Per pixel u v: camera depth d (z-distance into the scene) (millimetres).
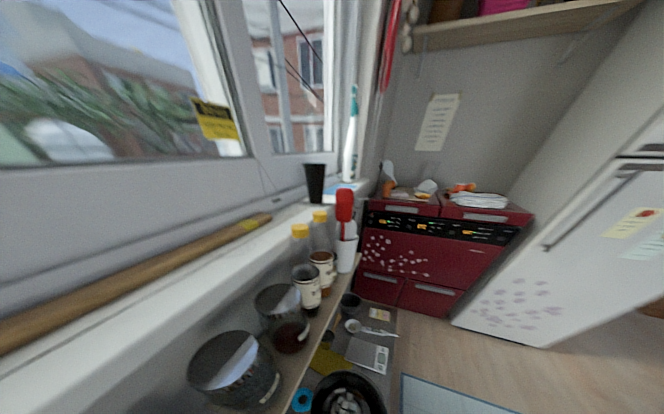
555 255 900
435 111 1128
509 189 1257
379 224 1125
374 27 548
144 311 160
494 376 1200
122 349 131
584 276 920
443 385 1147
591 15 721
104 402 169
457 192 1092
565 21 755
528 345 1395
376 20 538
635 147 615
